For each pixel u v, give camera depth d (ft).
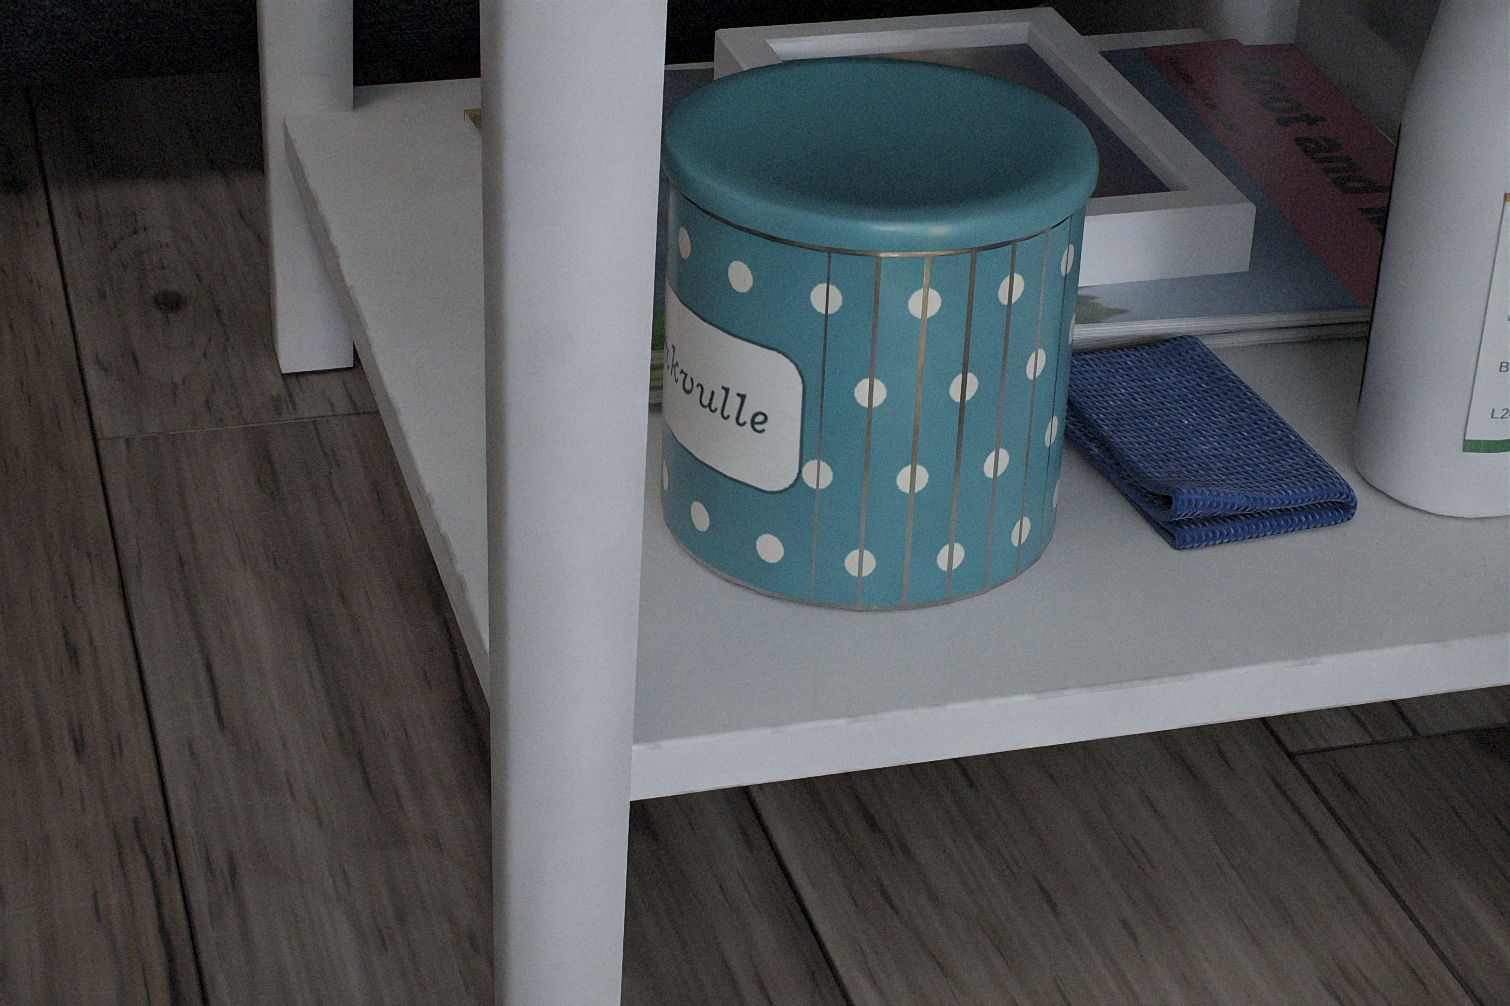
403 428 2.745
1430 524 2.657
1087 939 2.661
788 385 2.404
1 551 3.168
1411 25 3.678
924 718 2.376
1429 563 2.598
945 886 2.721
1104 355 2.838
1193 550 2.603
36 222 3.884
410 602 3.111
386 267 3.037
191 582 3.129
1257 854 2.781
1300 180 3.189
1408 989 2.616
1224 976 2.623
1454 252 2.547
